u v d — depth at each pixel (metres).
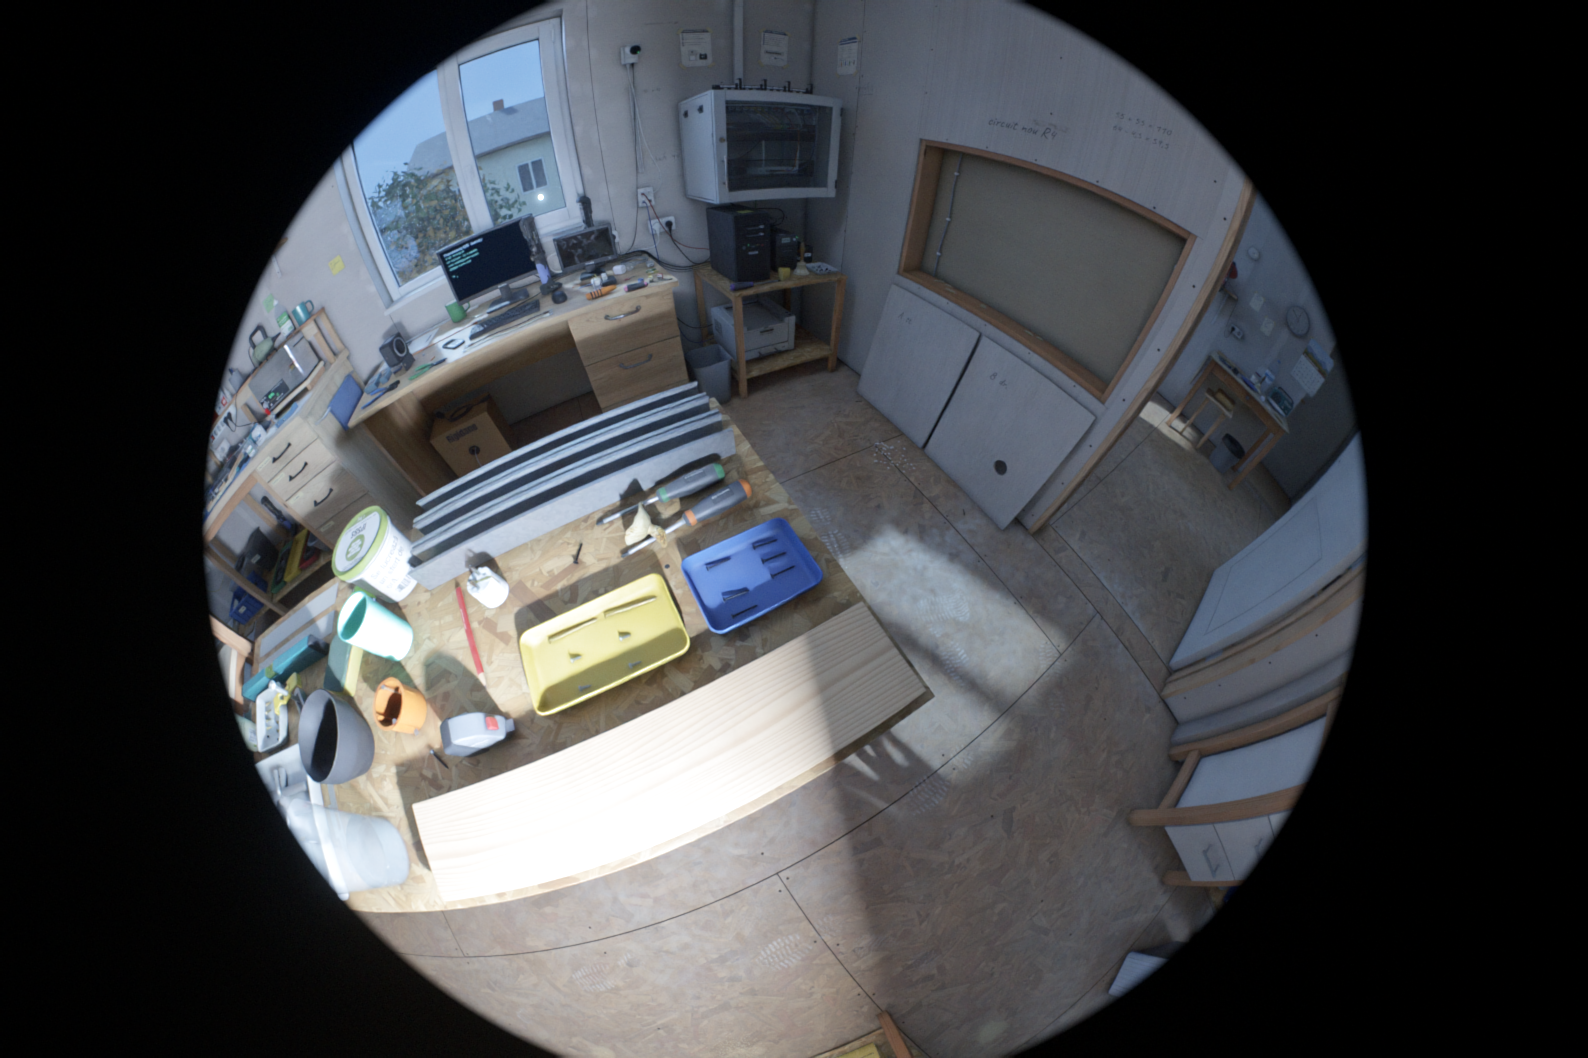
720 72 0.942
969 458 1.528
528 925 0.597
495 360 1.464
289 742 0.223
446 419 1.397
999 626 1.240
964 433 1.509
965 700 1.092
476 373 1.445
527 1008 0.369
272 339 0.539
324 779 0.177
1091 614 1.254
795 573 0.467
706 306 1.983
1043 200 0.845
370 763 0.262
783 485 1.600
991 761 0.971
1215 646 0.862
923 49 0.636
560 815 0.260
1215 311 1.587
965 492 1.607
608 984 0.521
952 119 0.803
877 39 0.707
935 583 1.343
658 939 0.649
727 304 1.925
